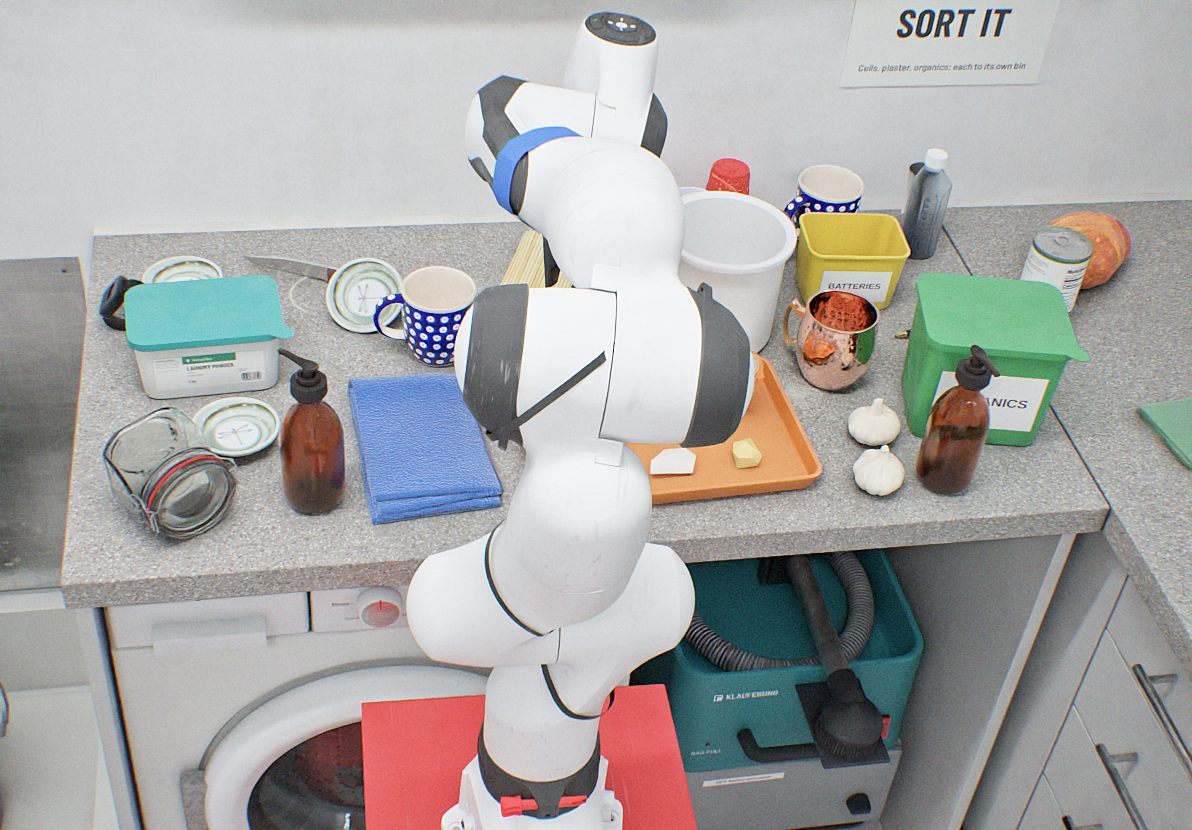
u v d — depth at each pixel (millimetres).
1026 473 1824
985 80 2126
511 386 1116
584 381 1114
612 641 1385
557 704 1444
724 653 2208
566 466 1149
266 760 1856
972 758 2166
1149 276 2155
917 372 1828
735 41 2019
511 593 1287
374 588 1751
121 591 1597
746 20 2002
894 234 2041
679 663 2138
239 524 1658
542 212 1269
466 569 1348
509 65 1984
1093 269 2082
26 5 1820
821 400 1894
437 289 1888
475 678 1873
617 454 1152
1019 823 2180
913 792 2390
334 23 1904
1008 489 1801
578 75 1504
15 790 2381
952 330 1769
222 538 1641
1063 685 2022
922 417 1833
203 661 1791
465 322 1140
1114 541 1793
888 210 2226
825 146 2153
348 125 1999
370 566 1639
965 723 2183
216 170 2007
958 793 2221
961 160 2210
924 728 2331
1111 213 2270
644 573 1389
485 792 1546
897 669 2182
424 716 1730
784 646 2274
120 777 1854
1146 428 1905
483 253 2065
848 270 1987
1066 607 2002
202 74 1917
